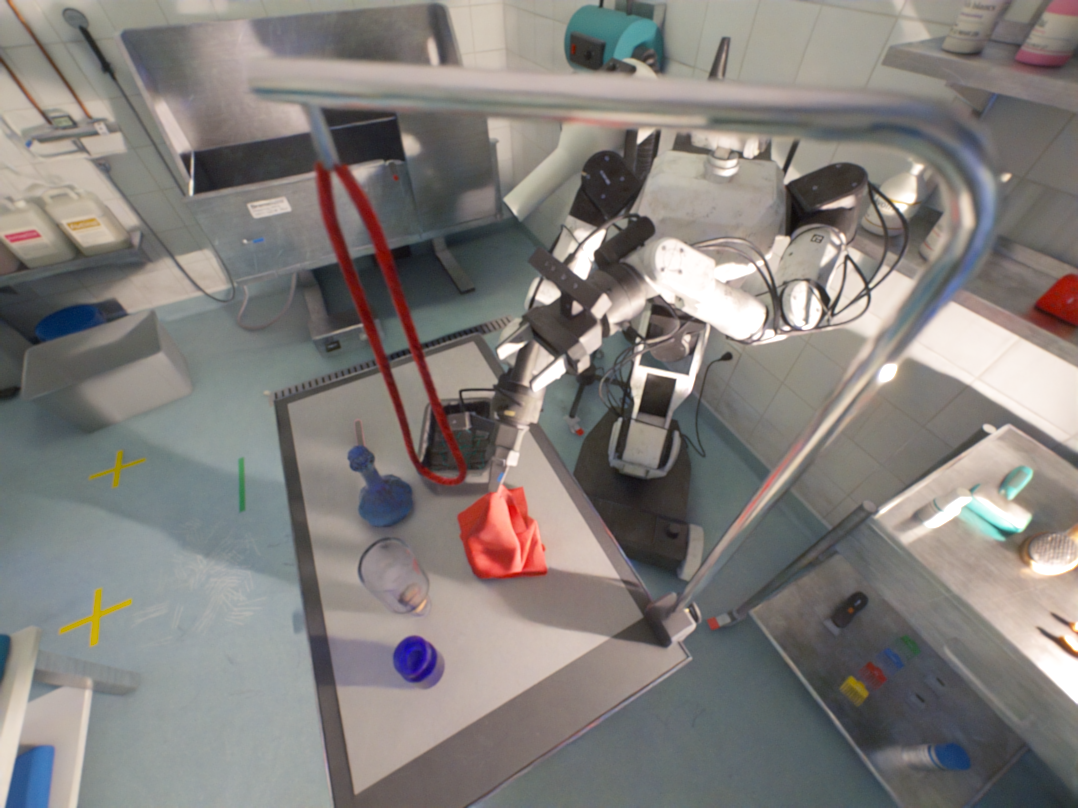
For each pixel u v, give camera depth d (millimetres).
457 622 810
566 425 2112
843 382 308
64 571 1670
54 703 1279
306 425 1116
